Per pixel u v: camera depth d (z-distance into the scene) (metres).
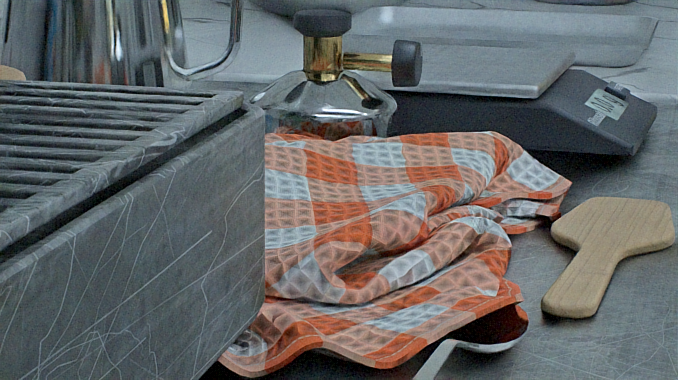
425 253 0.700
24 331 0.275
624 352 0.634
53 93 0.407
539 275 0.737
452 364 0.619
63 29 1.084
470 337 0.636
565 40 1.461
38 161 0.330
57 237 0.289
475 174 0.799
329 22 0.883
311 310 0.674
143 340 0.333
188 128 0.372
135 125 0.368
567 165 0.962
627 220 0.811
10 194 0.306
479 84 0.973
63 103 0.395
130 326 0.325
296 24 0.892
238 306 0.398
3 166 0.329
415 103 0.992
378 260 0.714
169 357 0.350
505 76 0.996
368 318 0.654
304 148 0.792
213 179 0.372
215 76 1.280
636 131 0.996
